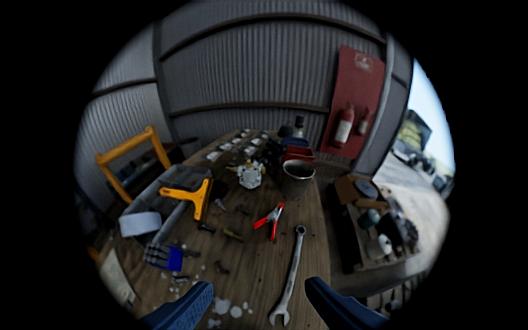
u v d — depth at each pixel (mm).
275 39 724
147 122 1223
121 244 141
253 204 312
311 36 606
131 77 579
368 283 491
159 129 1517
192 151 1527
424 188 1358
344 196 1009
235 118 1526
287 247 215
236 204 310
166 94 1328
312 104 1162
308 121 1322
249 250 210
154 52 640
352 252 665
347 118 905
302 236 228
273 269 179
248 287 151
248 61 955
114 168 795
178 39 651
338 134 1062
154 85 1063
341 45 520
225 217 274
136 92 807
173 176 407
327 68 828
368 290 438
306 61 837
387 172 1973
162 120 1525
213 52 889
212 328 76
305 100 1162
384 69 465
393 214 556
